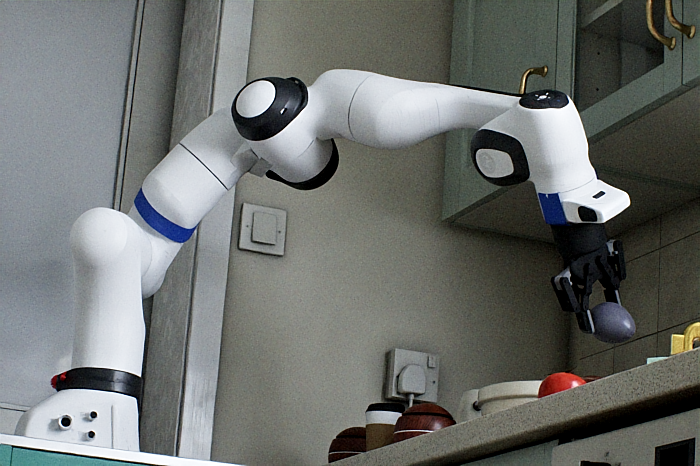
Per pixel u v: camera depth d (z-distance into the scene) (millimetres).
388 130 2638
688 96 2538
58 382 2694
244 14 3259
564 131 2433
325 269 3217
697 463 1769
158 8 3518
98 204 3395
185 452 3027
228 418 3084
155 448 3150
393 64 3366
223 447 3069
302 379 3152
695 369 1766
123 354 2692
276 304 3166
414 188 3322
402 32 3390
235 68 3227
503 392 2597
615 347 3177
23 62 3403
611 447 1943
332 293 3211
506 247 3366
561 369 3350
